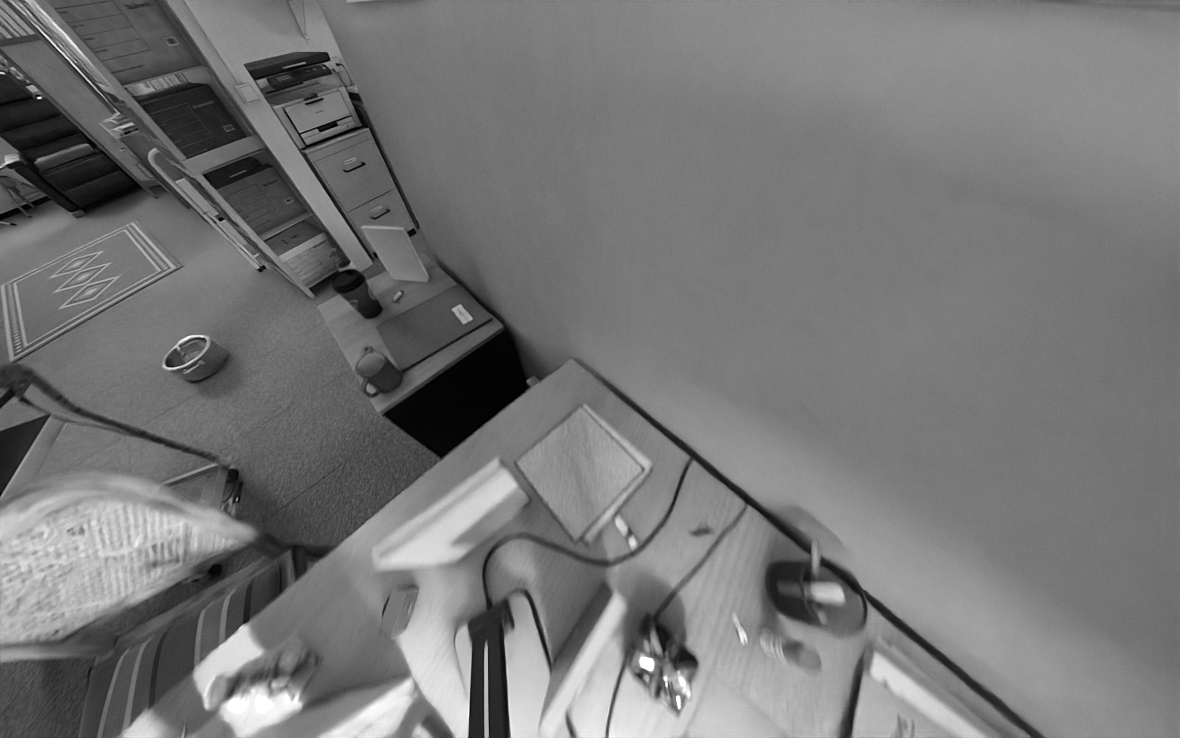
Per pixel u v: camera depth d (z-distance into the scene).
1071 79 0.113
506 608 0.393
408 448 1.313
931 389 0.226
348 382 1.531
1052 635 0.250
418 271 1.043
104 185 2.991
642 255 0.378
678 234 0.321
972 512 0.252
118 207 3.022
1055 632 0.246
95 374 1.605
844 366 0.270
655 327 0.443
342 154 1.719
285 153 1.478
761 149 0.221
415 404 0.855
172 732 0.336
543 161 0.408
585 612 0.410
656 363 0.496
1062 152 0.125
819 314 0.261
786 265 0.258
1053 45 0.112
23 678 0.826
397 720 0.352
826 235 0.223
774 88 0.195
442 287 1.060
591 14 0.249
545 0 0.270
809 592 0.357
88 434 1.371
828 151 0.194
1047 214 0.139
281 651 0.375
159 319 1.873
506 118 0.410
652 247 0.358
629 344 0.522
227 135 1.418
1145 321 0.131
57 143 2.903
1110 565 0.191
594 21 0.251
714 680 0.367
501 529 0.484
